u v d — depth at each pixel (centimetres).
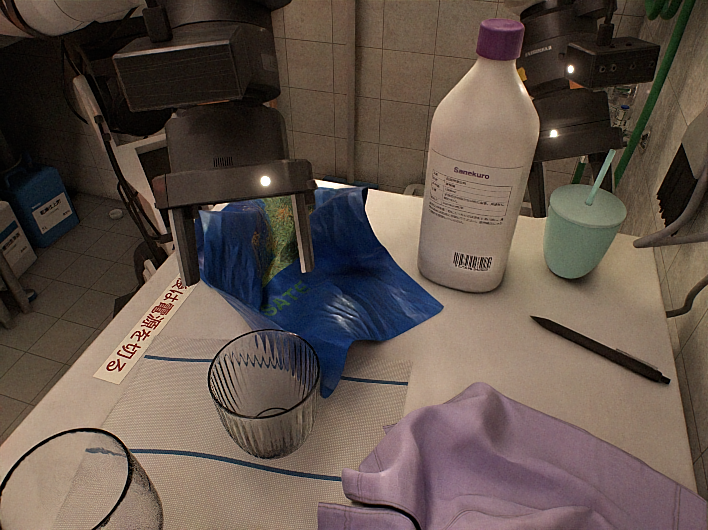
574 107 54.5
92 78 86.5
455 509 37.8
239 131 37.5
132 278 185.0
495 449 40.4
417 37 142.6
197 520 39.3
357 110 162.1
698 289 57.2
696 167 63.4
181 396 47.6
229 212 53.4
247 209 58.1
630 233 98.9
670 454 43.6
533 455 42.7
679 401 47.6
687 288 67.1
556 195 56.3
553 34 52.2
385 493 36.2
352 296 54.5
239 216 54.0
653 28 112.1
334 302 53.2
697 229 67.7
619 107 98.5
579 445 44.0
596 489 39.0
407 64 148.2
